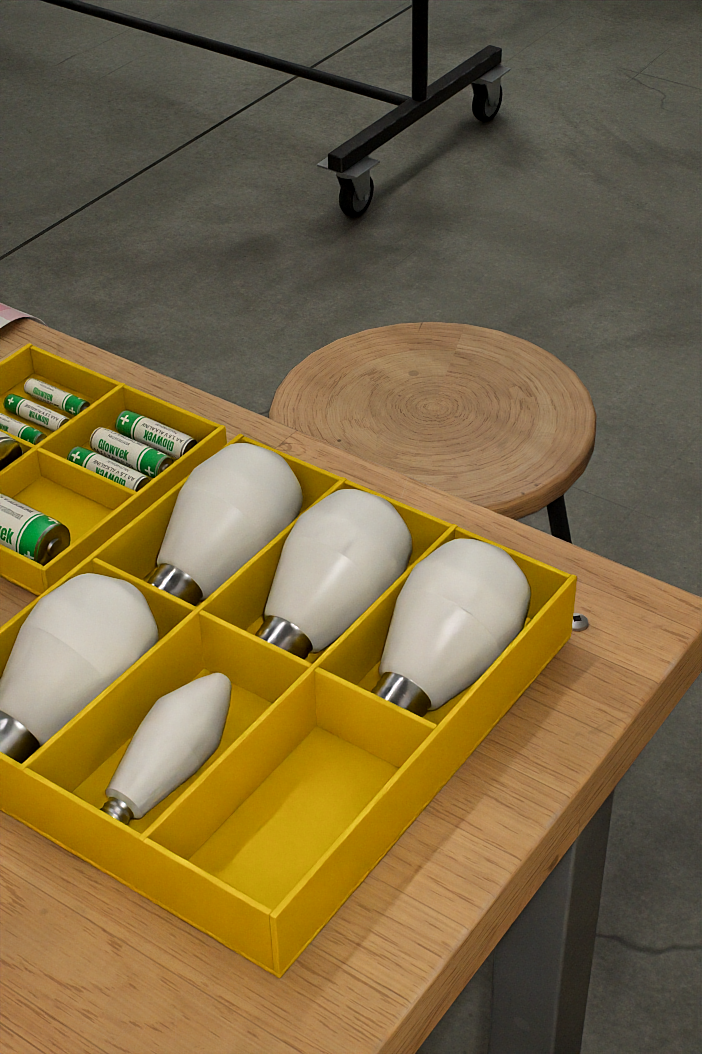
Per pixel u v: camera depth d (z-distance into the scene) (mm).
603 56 3348
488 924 683
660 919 1726
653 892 1753
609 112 3155
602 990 1661
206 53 3393
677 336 2563
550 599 755
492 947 700
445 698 735
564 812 715
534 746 740
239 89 3261
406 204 2896
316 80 3010
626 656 782
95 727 716
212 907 648
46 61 3377
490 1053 1033
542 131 3100
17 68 3354
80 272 2740
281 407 1503
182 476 875
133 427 905
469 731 723
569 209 2873
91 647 718
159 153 3060
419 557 779
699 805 1843
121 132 3128
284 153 3051
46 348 992
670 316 2607
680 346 2542
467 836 701
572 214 2859
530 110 3168
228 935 653
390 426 1477
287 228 2840
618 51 3365
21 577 821
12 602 819
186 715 710
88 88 3277
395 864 690
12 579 828
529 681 766
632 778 1875
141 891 679
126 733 739
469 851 695
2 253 2792
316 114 3171
